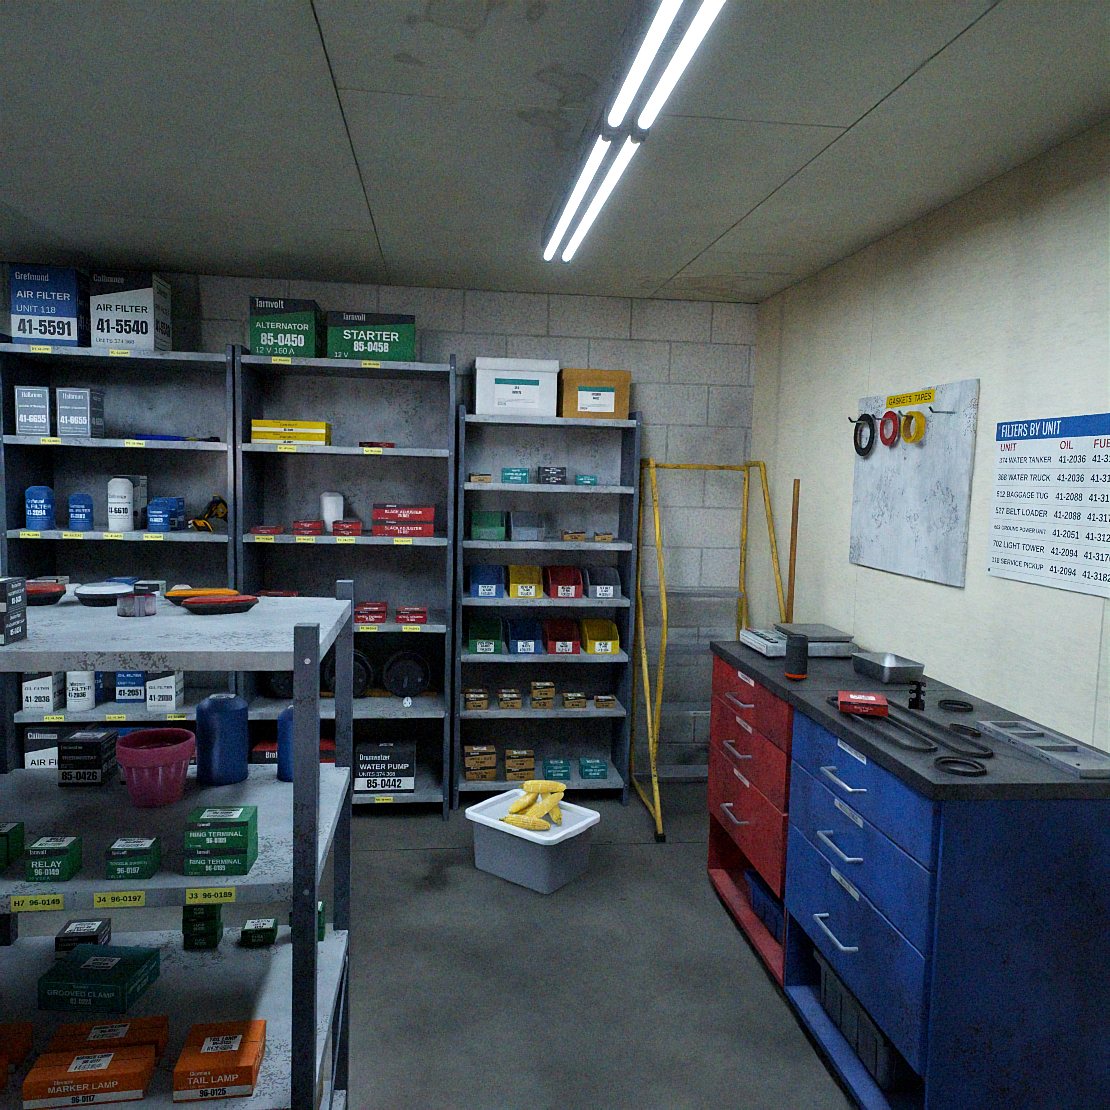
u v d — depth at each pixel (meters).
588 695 4.317
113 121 2.278
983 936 1.849
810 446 3.718
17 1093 1.512
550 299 4.243
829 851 2.297
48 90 2.106
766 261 3.521
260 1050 1.578
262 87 2.041
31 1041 1.618
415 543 3.828
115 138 2.396
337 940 2.001
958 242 2.684
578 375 3.990
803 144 2.291
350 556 4.239
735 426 4.413
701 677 4.516
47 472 3.989
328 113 2.174
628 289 4.106
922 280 2.878
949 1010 1.856
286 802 1.792
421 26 1.740
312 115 2.190
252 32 1.787
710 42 1.773
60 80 2.049
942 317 2.759
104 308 3.625
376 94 2.055
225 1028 1.598
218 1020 1.710
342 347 3.748
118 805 1.760
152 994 1.789
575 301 4.257
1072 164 2.213
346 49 1.844
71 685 3.756
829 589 3.516
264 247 3.517
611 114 1.896
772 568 4.119
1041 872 1.850
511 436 4.275
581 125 2.199
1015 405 2.404
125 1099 1.493
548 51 1.826
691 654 4.153
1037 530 2.298
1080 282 2.174
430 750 4.377
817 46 1.781
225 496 4.145
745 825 2.919
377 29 1.757
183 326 4.060
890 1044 2.156
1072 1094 1.908
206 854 1.464
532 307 4.237
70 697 3.762
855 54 1.812
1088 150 2.161
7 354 3.620
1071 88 1.954
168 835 1.623
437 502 4.263
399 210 2.958
